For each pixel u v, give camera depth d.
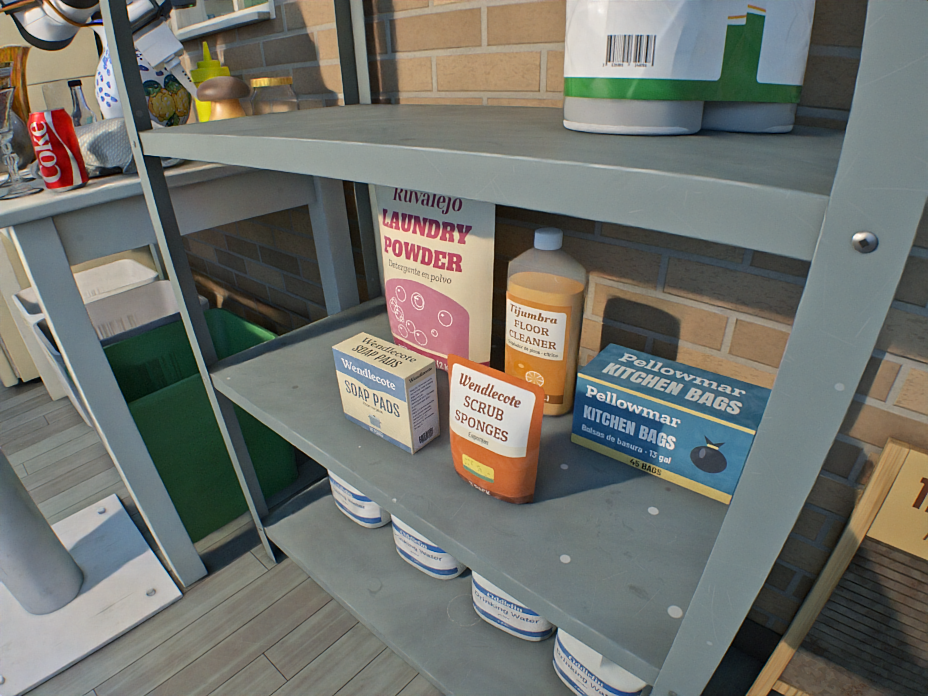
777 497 0.274
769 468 0.271
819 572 0.742
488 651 0.825
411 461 0.657
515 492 0.570
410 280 0.785
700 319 0.714
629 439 0.621
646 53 0.348
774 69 0.384
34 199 0.663
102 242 0.758
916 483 0.573
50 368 1.677
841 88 0.493
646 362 0.641
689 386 0.591
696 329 0.725
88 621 0.964
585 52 0.370
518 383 0.518
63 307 0.728
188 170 0.787
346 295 1.144
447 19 0.769
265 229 1.415
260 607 1.026
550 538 0.543
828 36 0.479
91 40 1.562
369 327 1.003
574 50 0.380
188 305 0.829
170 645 0.942
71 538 1.159
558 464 0.645
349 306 1.161
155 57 0.777
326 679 0.893
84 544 1.144
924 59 0.157
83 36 1.538
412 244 0.763
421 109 0.715
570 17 0.375
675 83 0.359
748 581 0.310
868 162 0.187
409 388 0.617
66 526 1.192
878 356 0.578
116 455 0.864
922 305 0.525
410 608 0.900
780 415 0.255
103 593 1.027
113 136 0.745
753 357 0.686
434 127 0.466
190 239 1.812
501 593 0.800
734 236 0.239
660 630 0.444
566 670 0.745
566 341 0.662
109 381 0.817
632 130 0.379
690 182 0.242
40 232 0.672
